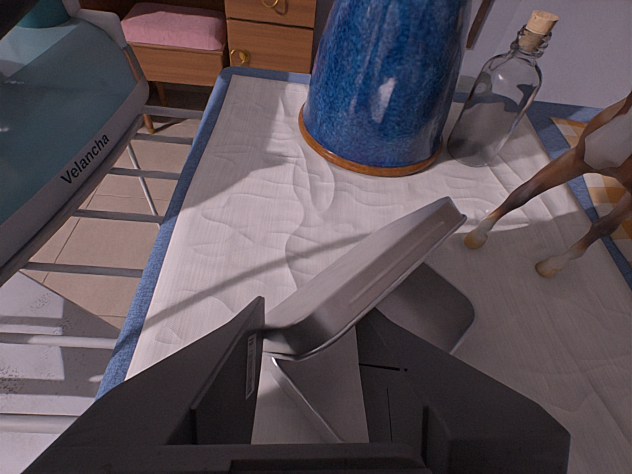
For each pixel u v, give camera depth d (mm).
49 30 238
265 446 52
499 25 1555
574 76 1157
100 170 251
